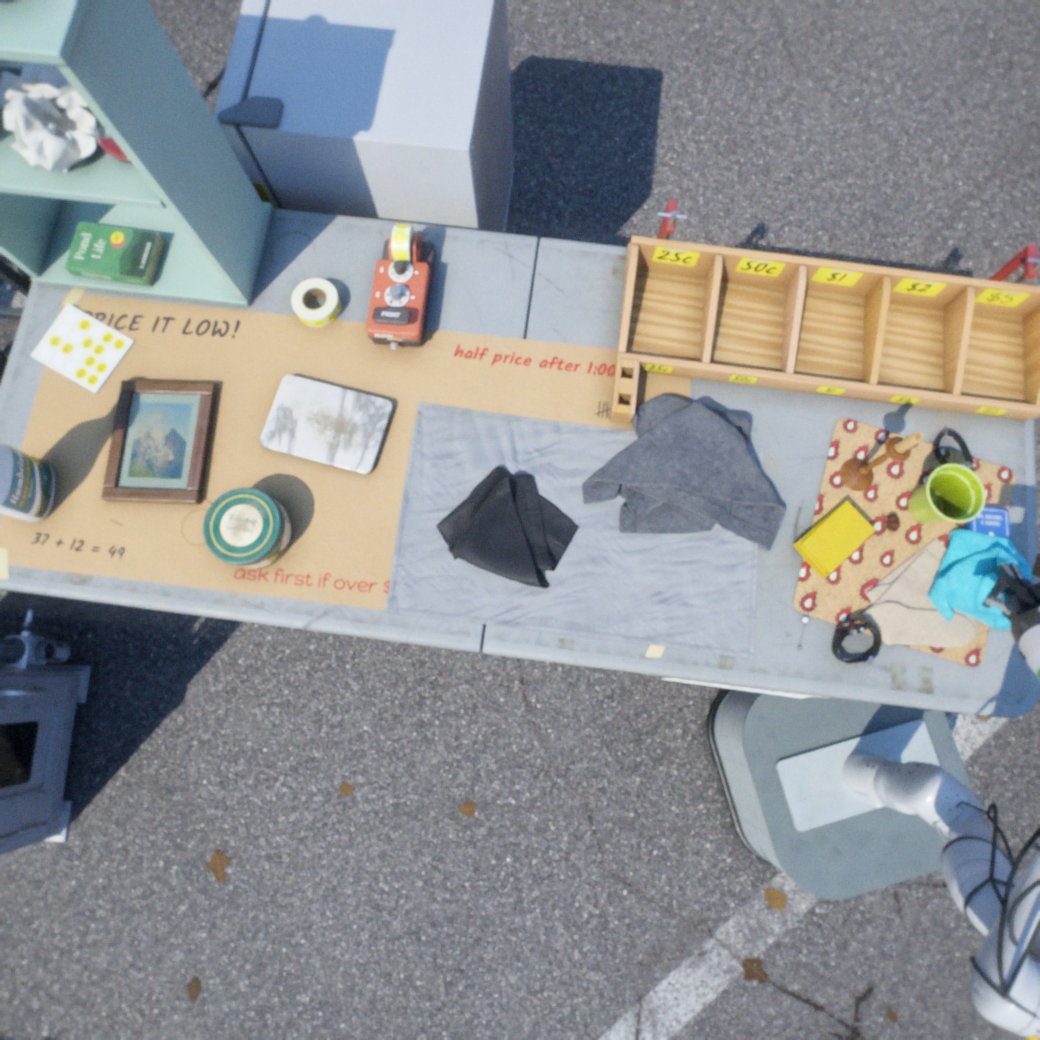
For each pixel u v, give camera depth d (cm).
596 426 115.9
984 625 109.2
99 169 94.5
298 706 178.4
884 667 108.1
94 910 168.3
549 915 168.5
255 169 124.6
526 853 171.4
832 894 142.0
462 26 118.8
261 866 170.5
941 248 206.2
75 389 117.2
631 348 117.6
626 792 174.4
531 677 180.2
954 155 212.9
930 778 115.8
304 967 165.9
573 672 180.4
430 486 113.7
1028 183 211.0
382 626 109.2
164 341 119.0
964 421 116.5
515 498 112.9
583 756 176.2
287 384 115.7
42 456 114.7
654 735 177.3
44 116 93.8
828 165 211.9
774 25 222.7
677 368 114.7
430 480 113.9
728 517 112.1
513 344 119.0
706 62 219.6
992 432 116.1
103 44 77.0
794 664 108.2
